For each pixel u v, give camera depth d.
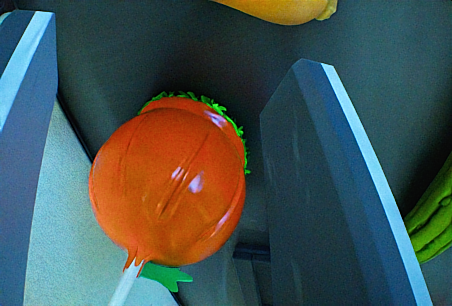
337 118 0.057
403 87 0.157
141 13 0.166
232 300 0.400
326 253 0.050
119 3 0.165
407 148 0.182
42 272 0.207
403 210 0.218
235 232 0.288
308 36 0.153
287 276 0.060
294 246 0.059
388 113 0.170
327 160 0.053
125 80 0.201
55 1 0.171
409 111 0.165
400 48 0.144
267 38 0.160
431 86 0.151
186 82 0.191
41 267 0.206
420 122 0.167
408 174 0.195
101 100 0.218
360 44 0.148
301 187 0.059
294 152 0.063
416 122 0.168
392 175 0.199
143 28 0.173
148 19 0.168
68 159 0.229
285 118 0.068
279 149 0.069
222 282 0.369
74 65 0.202
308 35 0.153
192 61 0.180
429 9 0.127
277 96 0.072
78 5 0.171
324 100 0.059
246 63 0.173
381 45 0.146
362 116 0.176
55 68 0.064
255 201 0.251
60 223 0.224
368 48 0.149
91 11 0.172
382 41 0.144
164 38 0.174
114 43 0.184
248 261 0.286
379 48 0.147
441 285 0.272
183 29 0.168
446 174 0.156
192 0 0.155
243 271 0.302
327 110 0.058
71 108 0.231
